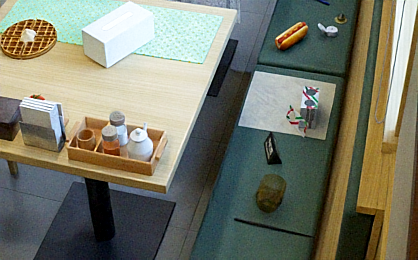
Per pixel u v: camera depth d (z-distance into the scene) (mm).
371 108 1654
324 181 2112
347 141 2323
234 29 3484
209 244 1928
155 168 1759
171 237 2513
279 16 2765
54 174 2745
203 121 2982
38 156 1792
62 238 2484
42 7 2306
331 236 2021
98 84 2013
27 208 2607
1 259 2419
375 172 1497
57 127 1794
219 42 2163
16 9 2302
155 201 2625
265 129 2279
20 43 2141
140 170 1740
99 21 2091
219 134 2922
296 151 2203
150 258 2423
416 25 1277
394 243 1081
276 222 1987
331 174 2210
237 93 3119
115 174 1747
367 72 1805
